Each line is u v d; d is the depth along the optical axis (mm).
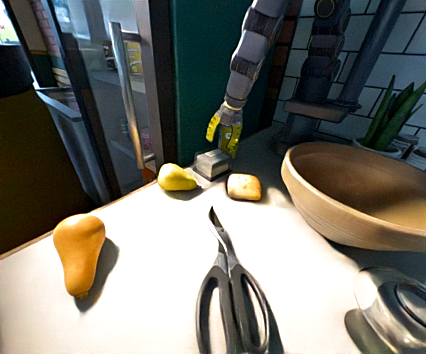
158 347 208
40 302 236
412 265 319
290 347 216
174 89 479
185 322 229
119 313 232
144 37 384
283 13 273
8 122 829
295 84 805
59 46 688
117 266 282
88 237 265
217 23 484
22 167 909
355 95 533
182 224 360
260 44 286
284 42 770
